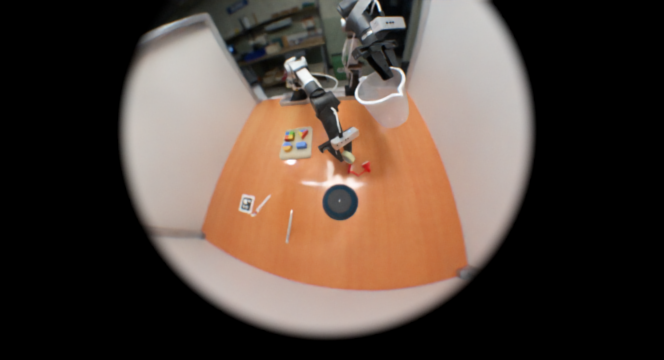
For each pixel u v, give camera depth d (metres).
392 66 0.259
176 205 0.312
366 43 0.247
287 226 0.403
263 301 0.153
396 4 3.720
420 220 0.334
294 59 0.507
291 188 0.501
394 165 0.488
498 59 0.156
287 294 0.199
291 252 0.339
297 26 2.163
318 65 2.697
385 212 0.384
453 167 0.370
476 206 0.231
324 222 0.399
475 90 0.256
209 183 0.510
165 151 0.310
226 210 0.456
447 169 0.405
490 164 0.209
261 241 0.368
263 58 2.082
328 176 0.512
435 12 0.330
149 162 0.240
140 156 0.210
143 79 0.211
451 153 0.388
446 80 0.388
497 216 0.152
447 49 0.340
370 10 0.219
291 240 0.368
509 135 0.155
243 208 0.460
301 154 0.578
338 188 0.449
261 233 0.389
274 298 0.173
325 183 0.495
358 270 0.277
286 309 0.144
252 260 0.318
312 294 0.214
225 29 1.998
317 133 0.666
